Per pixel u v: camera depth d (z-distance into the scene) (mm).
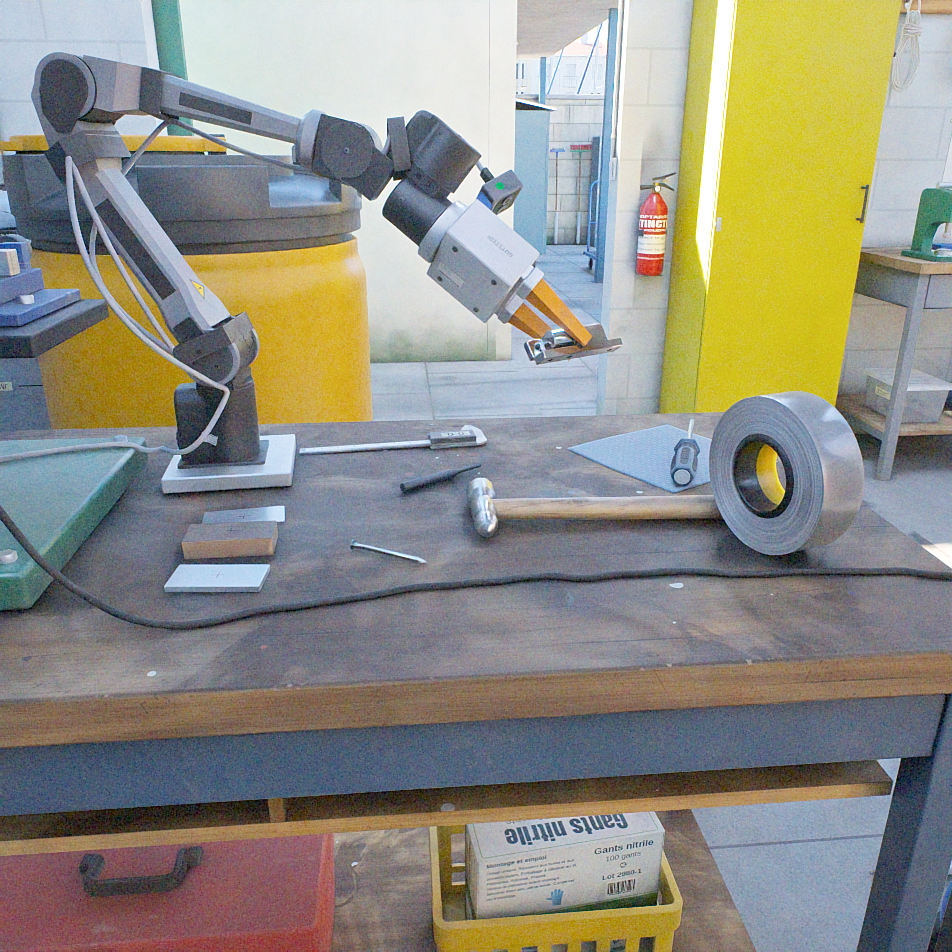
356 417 2468
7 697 557
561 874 972
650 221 3308
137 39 3015
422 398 4421
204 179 1948
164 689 566
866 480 3297
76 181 806
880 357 3727
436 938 966
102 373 2105
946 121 3382
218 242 2013
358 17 4499
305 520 830
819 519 690
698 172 3138
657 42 3177
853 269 3109
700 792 705
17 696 558
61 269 2072
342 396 2377
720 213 2989
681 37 3178
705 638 626
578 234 12232
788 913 1403
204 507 861
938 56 3289
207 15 4430
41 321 761
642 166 3336
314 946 928
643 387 3675
